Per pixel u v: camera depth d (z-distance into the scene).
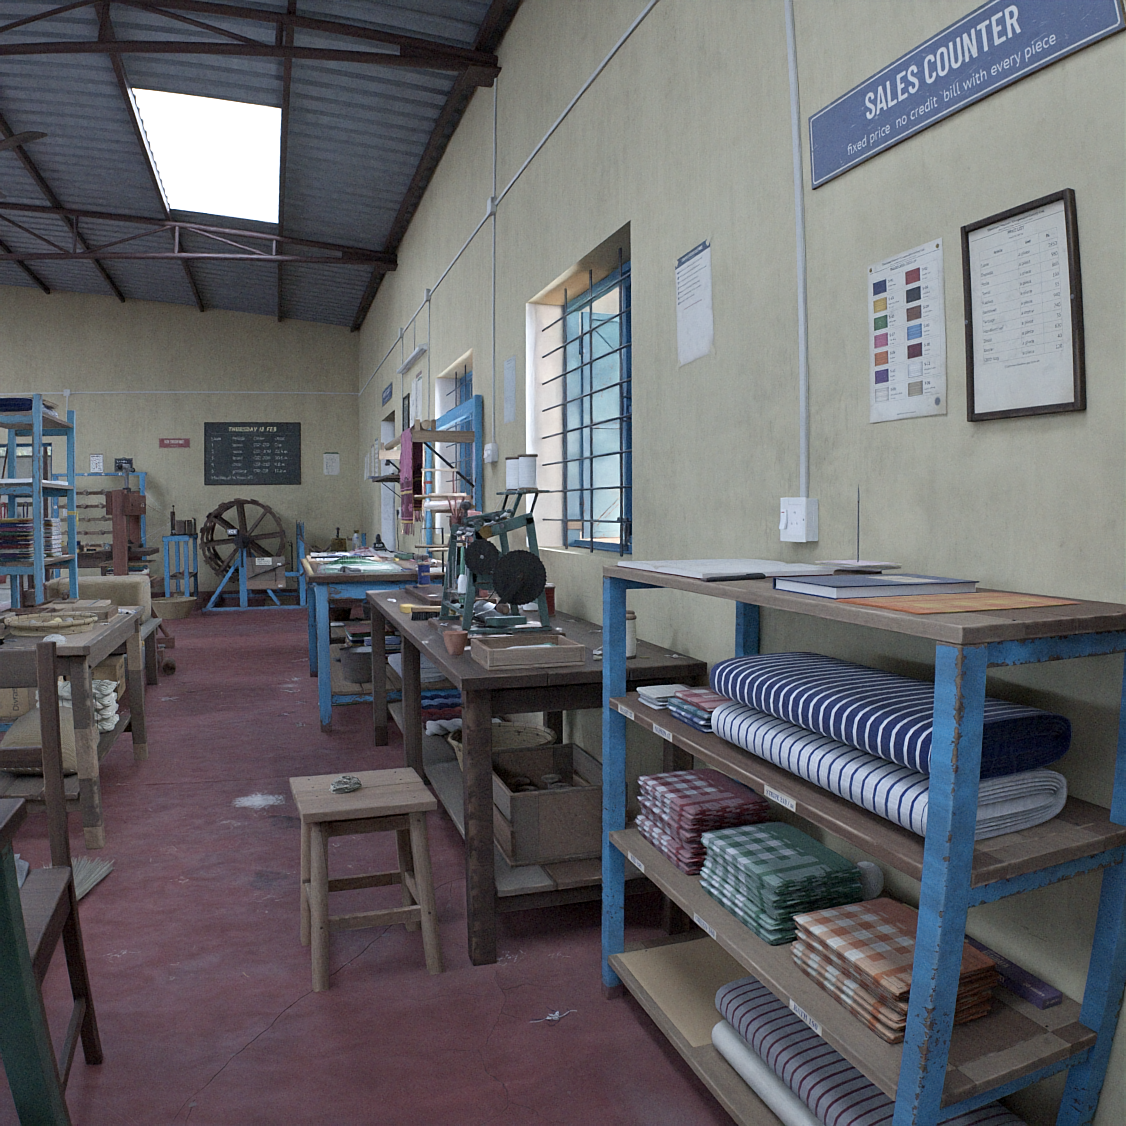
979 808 1.013
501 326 4.224
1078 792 1.148
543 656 2.141
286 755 3.982
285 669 6.187
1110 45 1.008
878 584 1.200
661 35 2.390
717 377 2.170
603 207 2.884
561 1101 1.560
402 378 7.531
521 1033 1.801
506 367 4.137
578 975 2.057
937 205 1.390
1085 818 1.060
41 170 6.270
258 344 11.205
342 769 3.783
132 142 5.777
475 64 4.133
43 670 1.554
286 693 5.365
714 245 2.157
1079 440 1.145
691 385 2.309
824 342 1.731
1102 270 1.083
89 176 6.407
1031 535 1.239
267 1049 1.695
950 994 0.927
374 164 6.026
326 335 11.469
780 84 1.821
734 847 1.513
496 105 4.281
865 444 1.620
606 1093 1.585
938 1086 0.935
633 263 2.655
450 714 3.721
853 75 1.572
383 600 3.746
